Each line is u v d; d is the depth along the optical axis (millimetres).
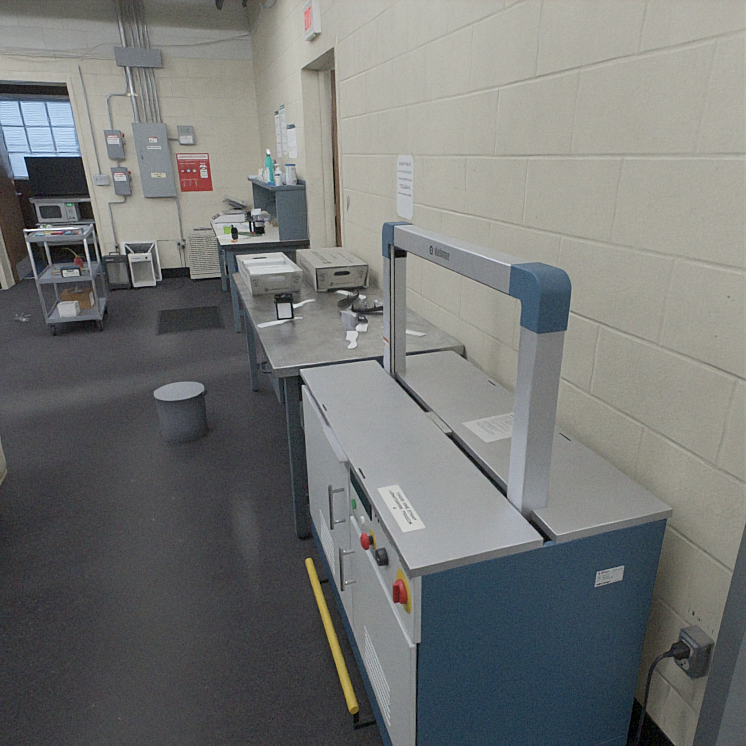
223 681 1776
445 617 1130
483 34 1871
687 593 1333
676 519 1333
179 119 6856
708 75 1120
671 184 1228
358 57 3107
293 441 2226
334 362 2114
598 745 1442
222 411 3596
